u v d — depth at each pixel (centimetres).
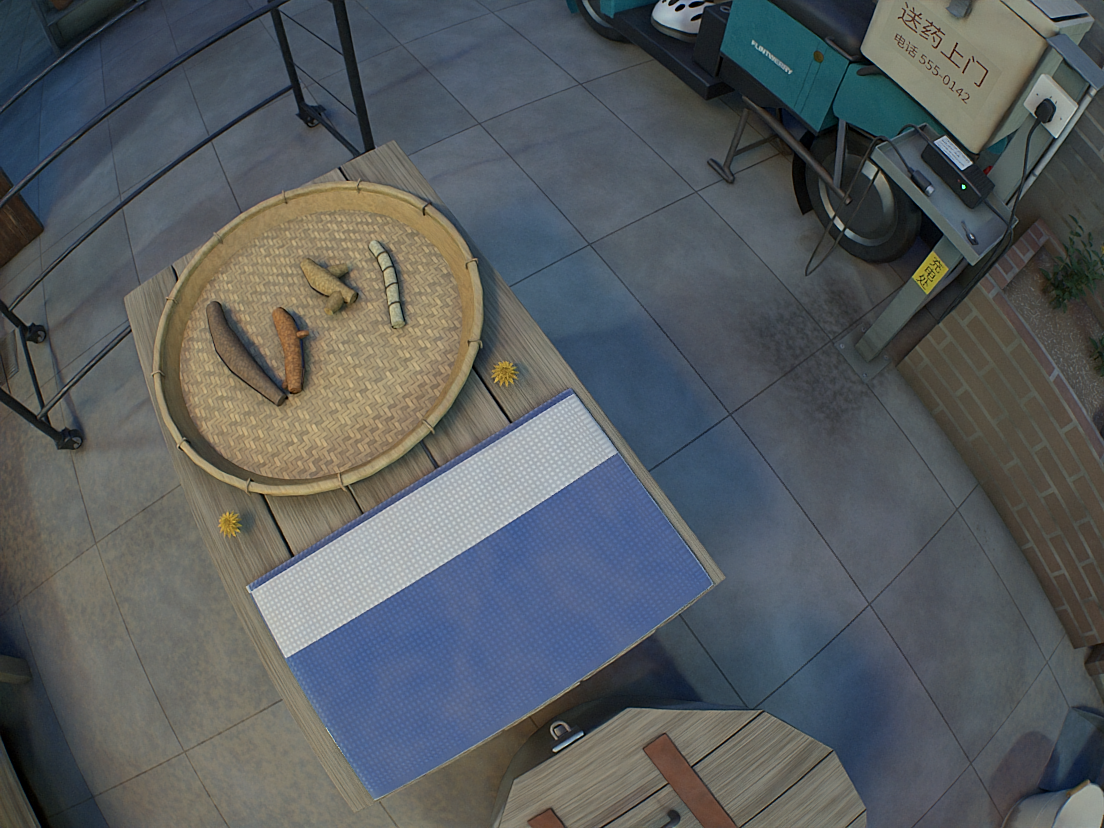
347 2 229.5
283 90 174.1
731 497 150.9
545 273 173.3
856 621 139.1
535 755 90.3
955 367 144.7
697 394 161.0
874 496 151.8
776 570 144.1
